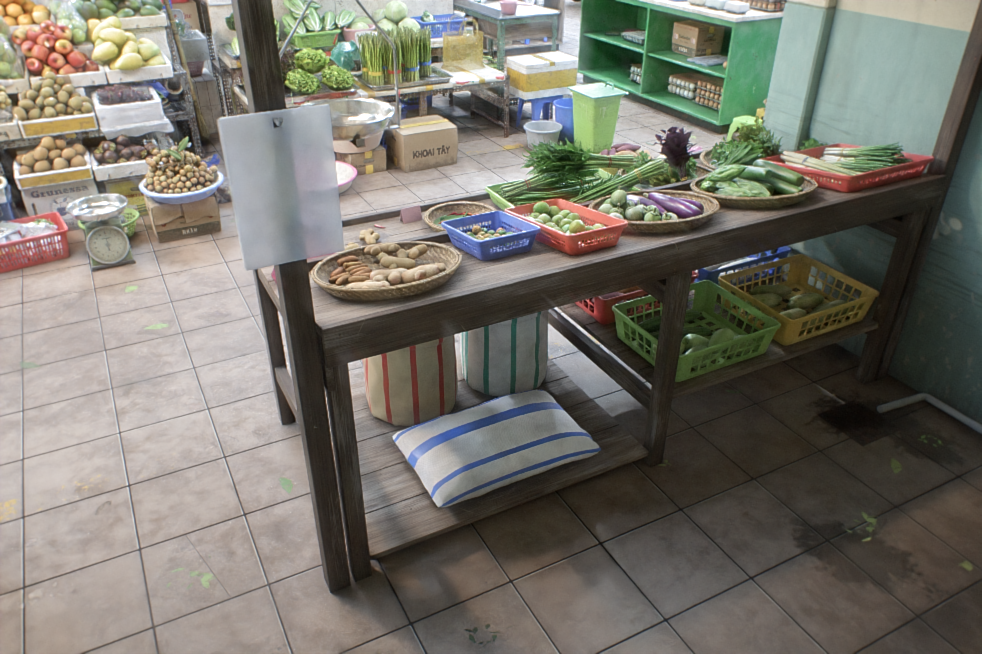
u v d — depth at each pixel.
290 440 2.644
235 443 2.630
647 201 2.293
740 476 2.491
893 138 2.733
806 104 2.978
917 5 2.542
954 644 1.956
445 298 1.789
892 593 2.092
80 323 3.315
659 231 2.129
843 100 2.876
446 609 2.049
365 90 4.979
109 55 4.300
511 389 2.718
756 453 2.589
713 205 2.268
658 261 2.057
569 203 2.276
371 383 2.551
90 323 3.315
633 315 2.719
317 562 2.183
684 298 2.210
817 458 2.567
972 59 2.343
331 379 1.765
